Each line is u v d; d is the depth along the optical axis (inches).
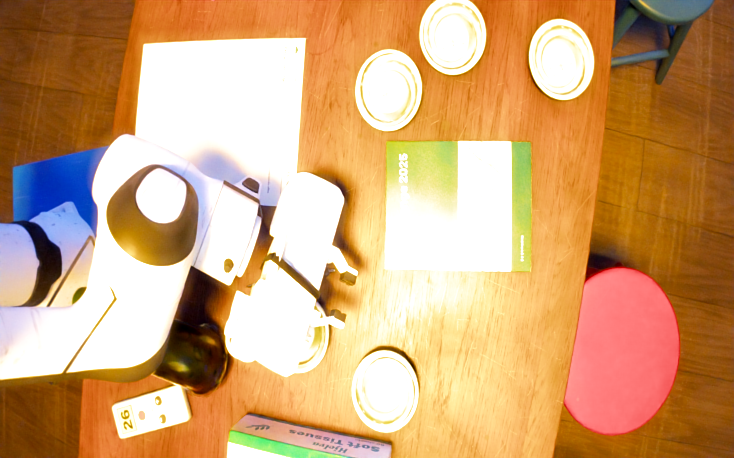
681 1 34.63
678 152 50.73
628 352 34.81
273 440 23.98
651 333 34.53
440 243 25.44
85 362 16.02
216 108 27.79
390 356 25.24
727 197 49.65
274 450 23.89
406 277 25.96
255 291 20.53
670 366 34.14
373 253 26.25
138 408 27.39
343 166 26.61
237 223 19.58
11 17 65.05
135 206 15.32
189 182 19.07
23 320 14.60
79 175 31.44
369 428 26.04
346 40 26.78
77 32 62.75
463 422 25.31
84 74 62.28
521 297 25.05
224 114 27.70
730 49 49.88
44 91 63.39
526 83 25.28
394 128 25.33
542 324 24.85
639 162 51.43
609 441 51.06
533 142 25.16
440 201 25.49
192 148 27.96
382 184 26.28
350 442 25.06
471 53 25.32
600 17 24.74
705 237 49.99
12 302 24.49
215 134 27.76
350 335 26.32
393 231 25.81
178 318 27.85
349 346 26.31
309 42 27.09
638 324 34.73
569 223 24.78
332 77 26.84
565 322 24.67
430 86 26.03
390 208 25.86
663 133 51.05
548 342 24.78
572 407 35.22
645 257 51.07
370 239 26.30
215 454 27.32
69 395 61.46
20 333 14.16
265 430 24.98
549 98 25.08
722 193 49.76
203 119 27.90
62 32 63.20
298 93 27.07
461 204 25.33
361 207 26.41
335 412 26.33
